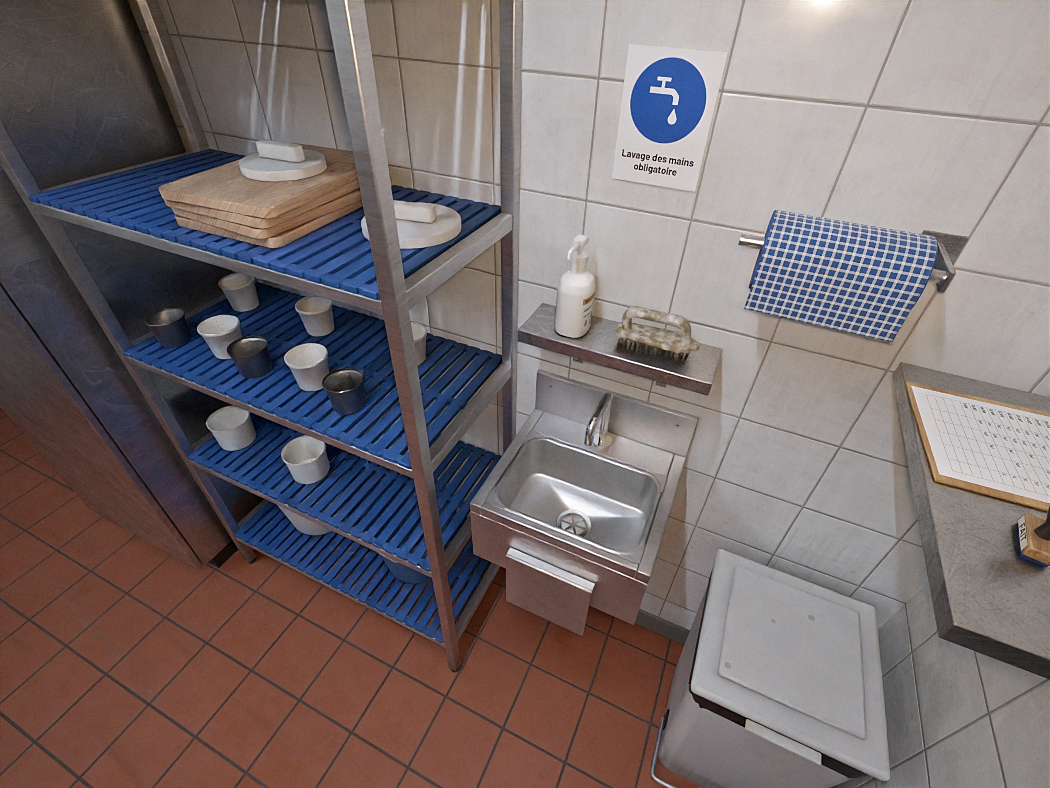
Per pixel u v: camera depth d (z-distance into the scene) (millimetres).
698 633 1198
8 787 1345
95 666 1581
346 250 853
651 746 1462
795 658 1068
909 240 674
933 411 745
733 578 1210
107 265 1213
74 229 1133
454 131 981
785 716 993
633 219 933
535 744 1457
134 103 1168
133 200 990
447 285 1219
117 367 1301
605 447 1208
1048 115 634
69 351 1193
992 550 567
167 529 1581
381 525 1315
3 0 934
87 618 1696
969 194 710
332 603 1762
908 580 1149
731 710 1014
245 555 1821
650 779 1401
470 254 890
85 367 1234
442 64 916
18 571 1818
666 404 1149
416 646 1658
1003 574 544
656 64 775
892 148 717
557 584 1068
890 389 915
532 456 1261
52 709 1487
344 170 947
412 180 1087
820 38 681
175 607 1734
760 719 991
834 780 1027
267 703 1517
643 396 1163
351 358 1243
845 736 969
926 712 992
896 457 987
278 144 904
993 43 618
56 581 1793
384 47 943
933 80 659
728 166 817
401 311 745
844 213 787
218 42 1091
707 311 977
